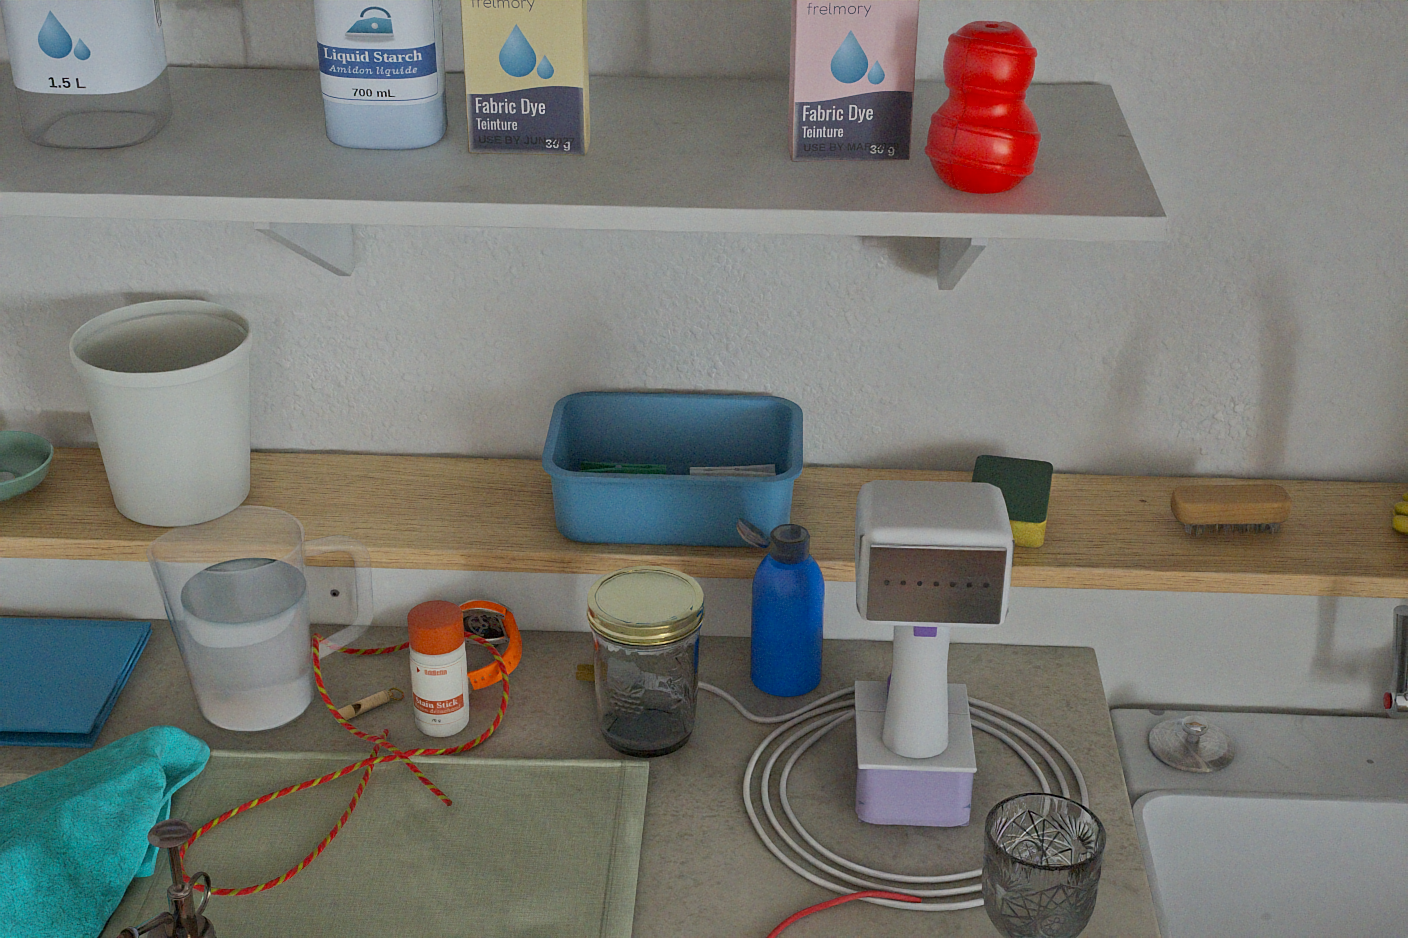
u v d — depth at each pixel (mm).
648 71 1594
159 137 1455
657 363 1719
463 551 1622
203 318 1689
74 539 1636
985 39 1314
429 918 1345
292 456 1761
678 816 1450
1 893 1301
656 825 1441
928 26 1565
